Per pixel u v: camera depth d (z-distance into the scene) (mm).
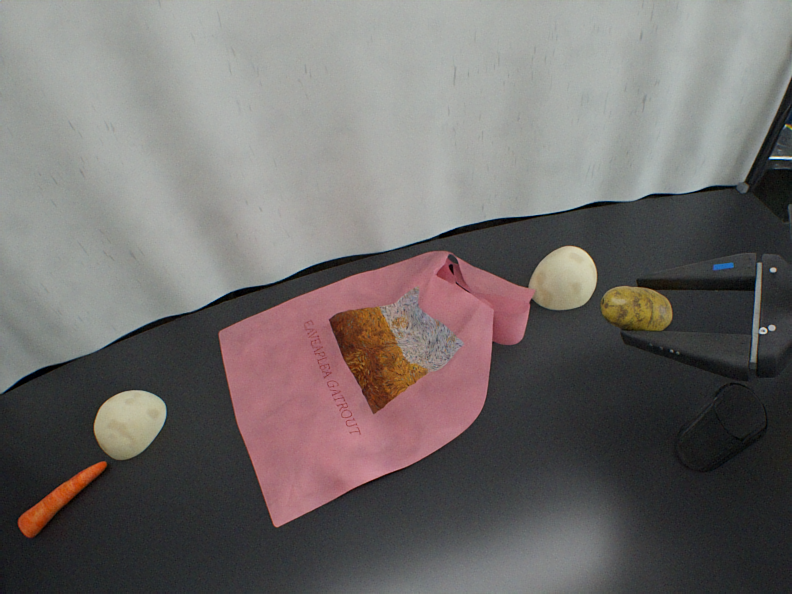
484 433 463
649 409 472
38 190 327
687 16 398
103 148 332
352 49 362
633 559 386
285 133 424
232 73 340
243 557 394
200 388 501
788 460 428
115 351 539
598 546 395
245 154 421
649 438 453
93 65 262
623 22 405
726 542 386
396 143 478
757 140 630
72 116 286
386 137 466
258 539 405
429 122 468
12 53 202
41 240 374
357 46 361
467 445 456
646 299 352
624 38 426
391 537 407
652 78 480
